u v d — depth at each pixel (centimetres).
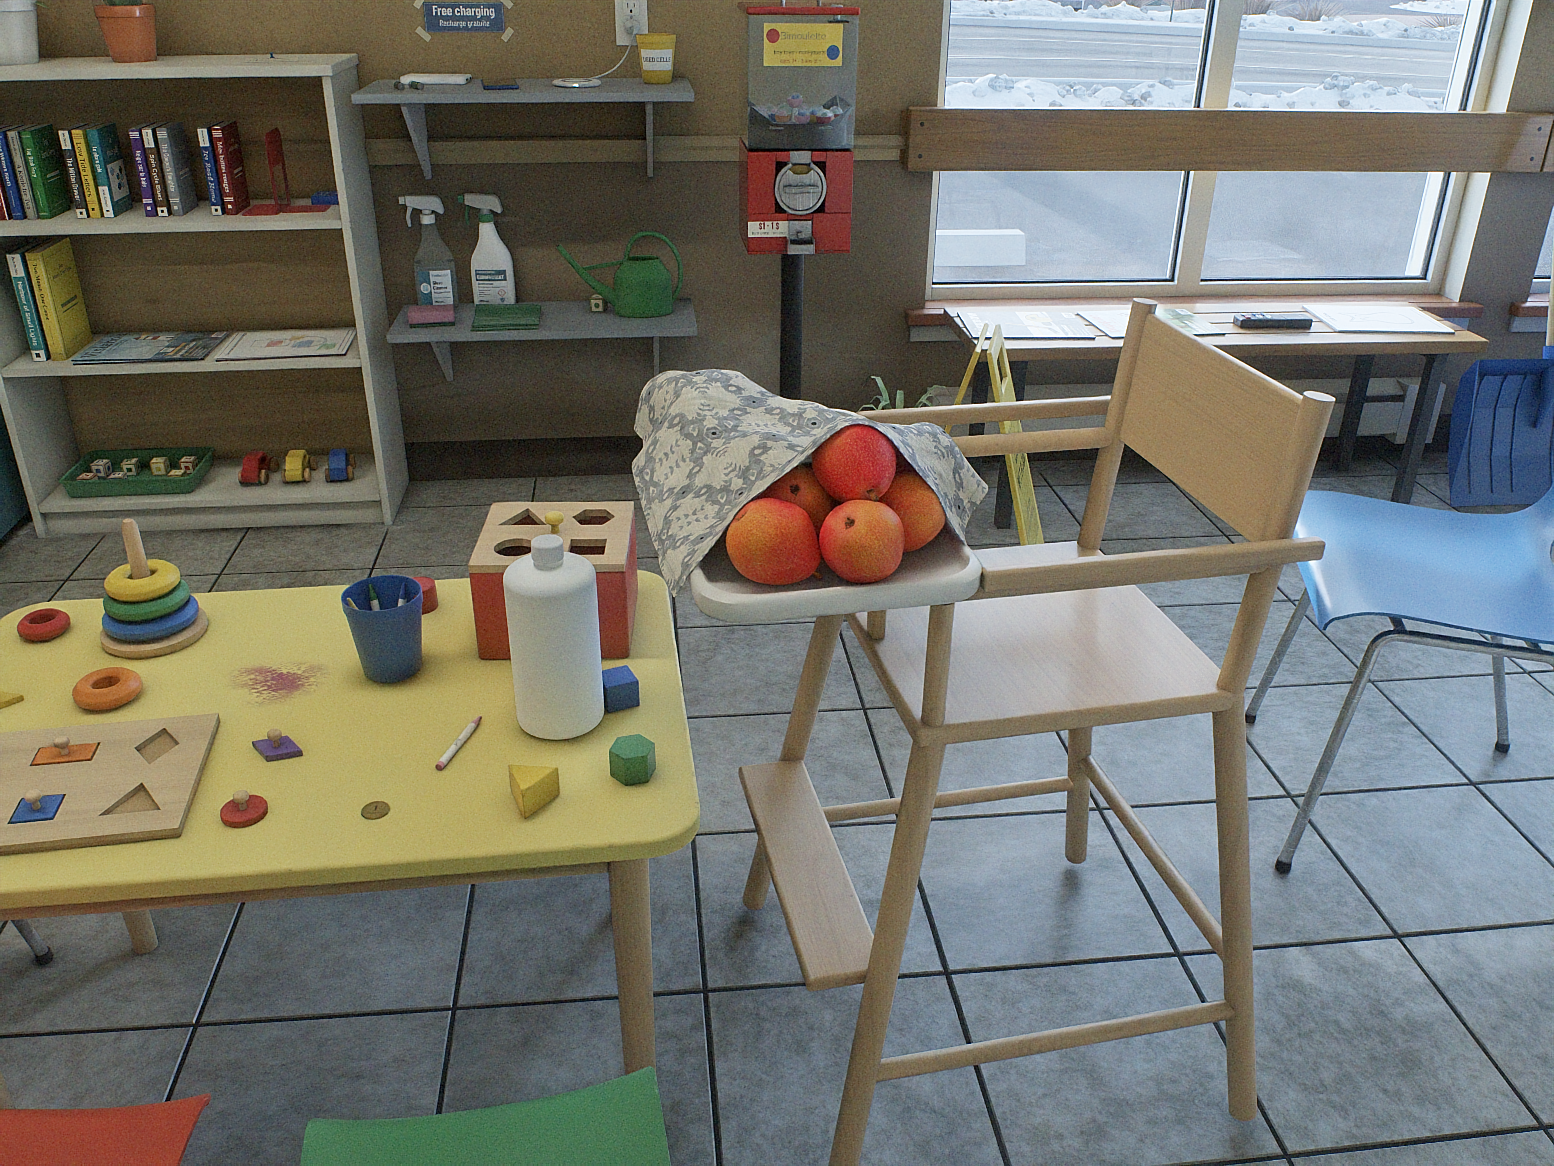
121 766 119.0
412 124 258.1
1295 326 287.3
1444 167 300.1
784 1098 147.3
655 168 285.7
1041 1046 132.6
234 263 284.0
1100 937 171.9
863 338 309.7
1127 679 123.8
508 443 311.9
